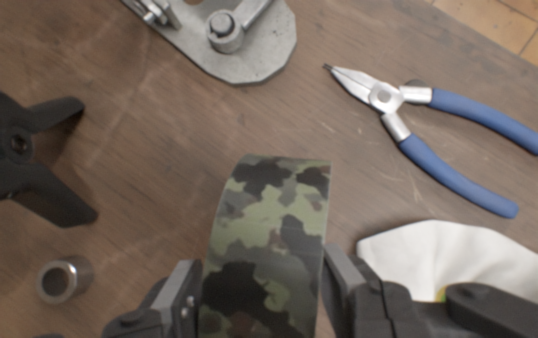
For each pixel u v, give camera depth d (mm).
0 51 298
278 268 96
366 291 80
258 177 114
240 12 260
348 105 269
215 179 269
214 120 275
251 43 269
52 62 293
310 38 279
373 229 255
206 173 270
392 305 72
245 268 97
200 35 274
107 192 274
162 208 269
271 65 266
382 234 235
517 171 253
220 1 276
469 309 69
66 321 262
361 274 101
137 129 279
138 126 279
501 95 261
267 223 101
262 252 98
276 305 94
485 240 235
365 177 260
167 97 281
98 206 273
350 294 86
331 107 270
